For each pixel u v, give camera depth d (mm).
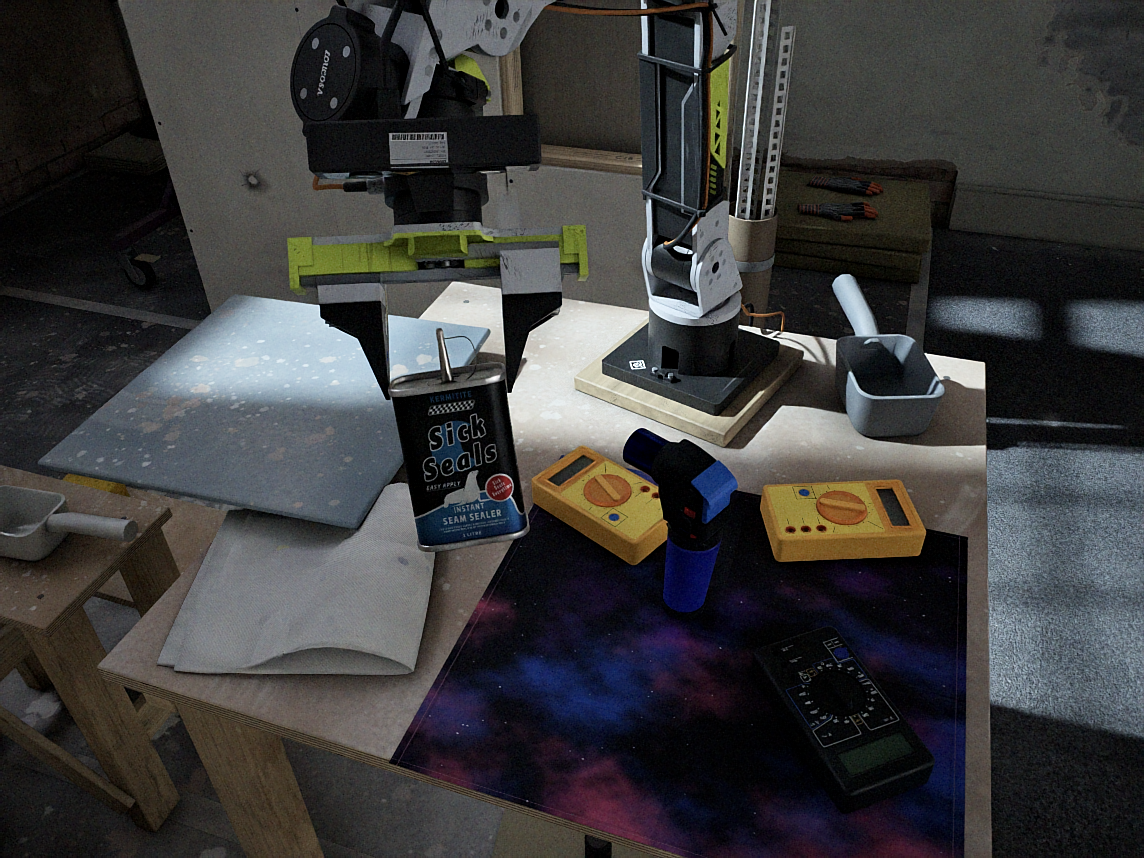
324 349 995
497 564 788
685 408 931
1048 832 1398
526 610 745
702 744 643
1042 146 2825
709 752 638
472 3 536
